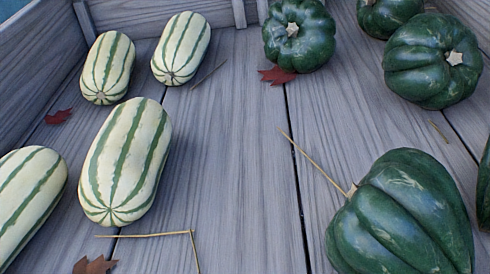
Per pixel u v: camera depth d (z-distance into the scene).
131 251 0.432
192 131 0.598
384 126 0.544
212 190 0.491
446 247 0.308
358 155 0.504
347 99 0.609
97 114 0.676
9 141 0.620
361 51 0.727
